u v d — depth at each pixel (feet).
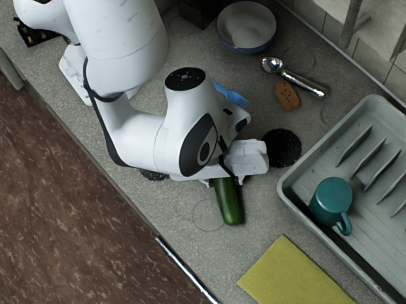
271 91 4.012
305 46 4.159
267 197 3.677
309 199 3.611
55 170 7.132
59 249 6.681
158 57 2.230
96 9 1.954
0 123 7.490
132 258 6.581
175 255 4.225
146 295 6.383
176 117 2.770
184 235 3.605
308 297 3.353
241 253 3.531
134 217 6.797
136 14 2.033
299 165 3.515
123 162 2.935
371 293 3.360
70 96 4.107
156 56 2.215
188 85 2.781
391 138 3.753
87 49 2.144
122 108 2.773
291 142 3.805
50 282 6.512
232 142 3.348
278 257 3.467
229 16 4.187
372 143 3.747
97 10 1.957
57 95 4.120
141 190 3.756
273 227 3.588
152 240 6.660
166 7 4.332
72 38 3.328
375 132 3.780
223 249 3.549
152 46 2.167
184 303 6.317
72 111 4.052
